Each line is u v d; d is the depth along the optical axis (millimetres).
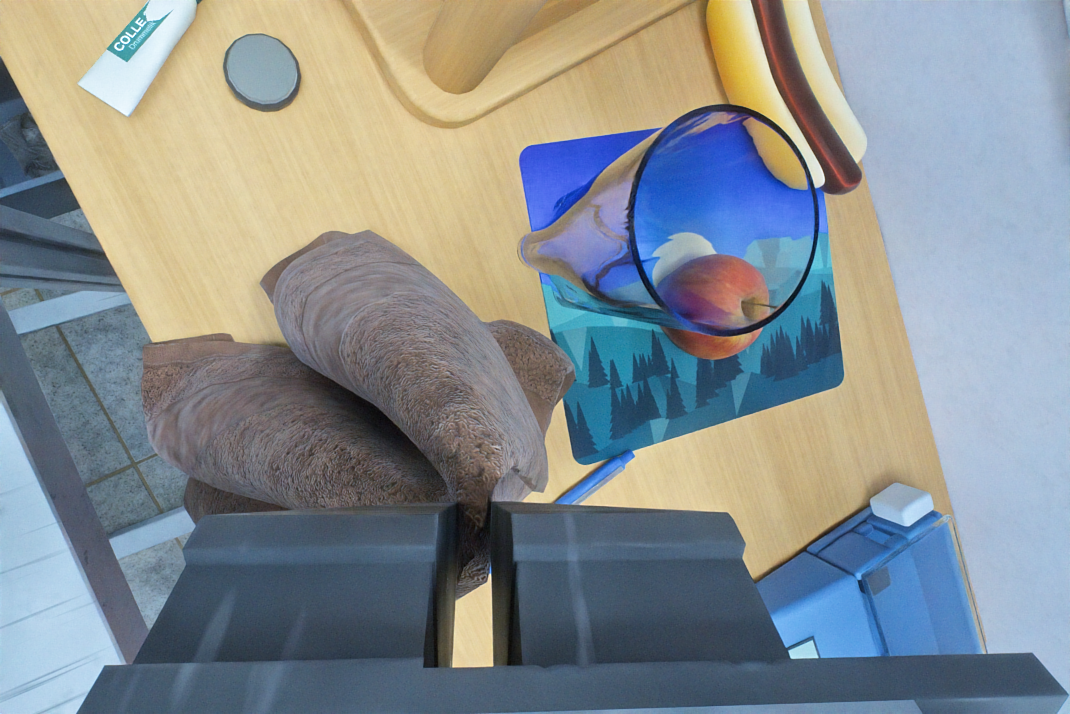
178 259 314
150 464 1118
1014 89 350
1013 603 499
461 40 272
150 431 295
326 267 272
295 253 322
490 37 261
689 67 399
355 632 58
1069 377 388
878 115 428
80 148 296
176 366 308
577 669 52
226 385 283
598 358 392
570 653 57
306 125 328
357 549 65
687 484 424
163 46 293
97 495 1095
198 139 312
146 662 55
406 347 194
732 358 425
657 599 63
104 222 302
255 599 61
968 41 360
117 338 1085
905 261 457
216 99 313
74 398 1072
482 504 145
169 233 311
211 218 317
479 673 51
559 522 70
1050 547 449
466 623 380
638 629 60
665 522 71
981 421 456
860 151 387
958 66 370
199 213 315
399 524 68
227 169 317
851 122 385
